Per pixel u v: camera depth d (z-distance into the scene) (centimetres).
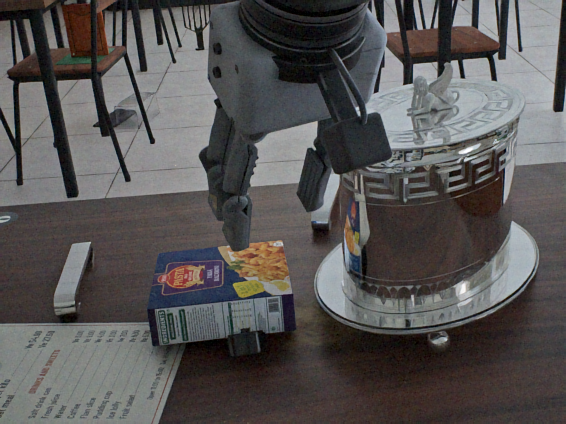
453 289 66.1
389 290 65.1
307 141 330.2
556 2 562.2
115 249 87.1
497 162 64.2
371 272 65.0
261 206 95.1
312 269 80.1
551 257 79.1
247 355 67.1
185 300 66.8
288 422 58.9
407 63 273.5
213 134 44.5
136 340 70.0
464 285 66.7
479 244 66.0
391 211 61.8
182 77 439.4
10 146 349.6
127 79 443.3
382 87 395.7
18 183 305.4
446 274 65.1
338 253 76.1
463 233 64.2
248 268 72.4
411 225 62.2
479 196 63.8
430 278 64.7
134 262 84.0
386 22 537.8
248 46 36.7
